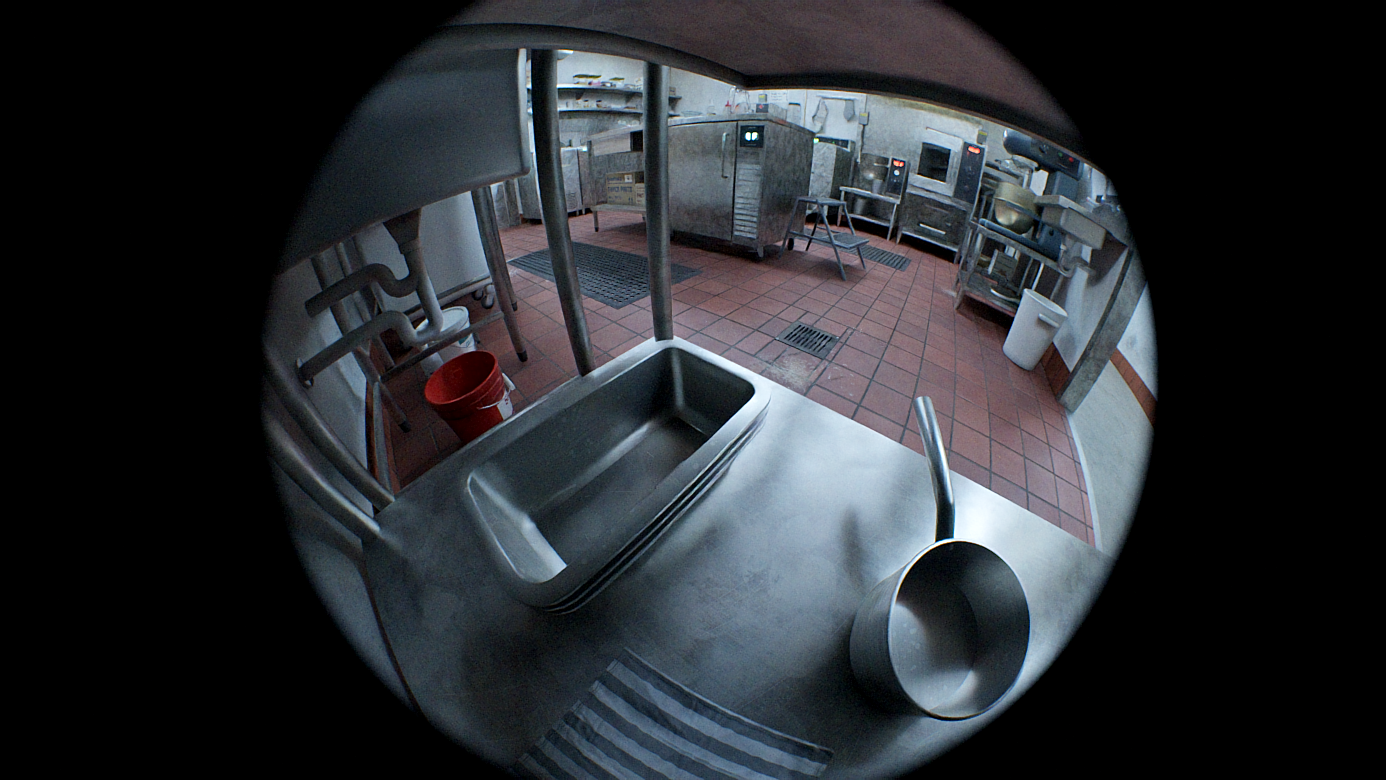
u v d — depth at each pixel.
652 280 0.557
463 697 0.140
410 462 0.618
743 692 0.194
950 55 0.101
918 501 0.356
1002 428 0.777
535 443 0.285
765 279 1.641
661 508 0.224
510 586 0.161
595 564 0.184
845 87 0.237
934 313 1.466
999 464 0.664
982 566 0.218
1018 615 0.152
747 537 0.332
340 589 0.148
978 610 0.211
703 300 1.396
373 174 0.191
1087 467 0.581
